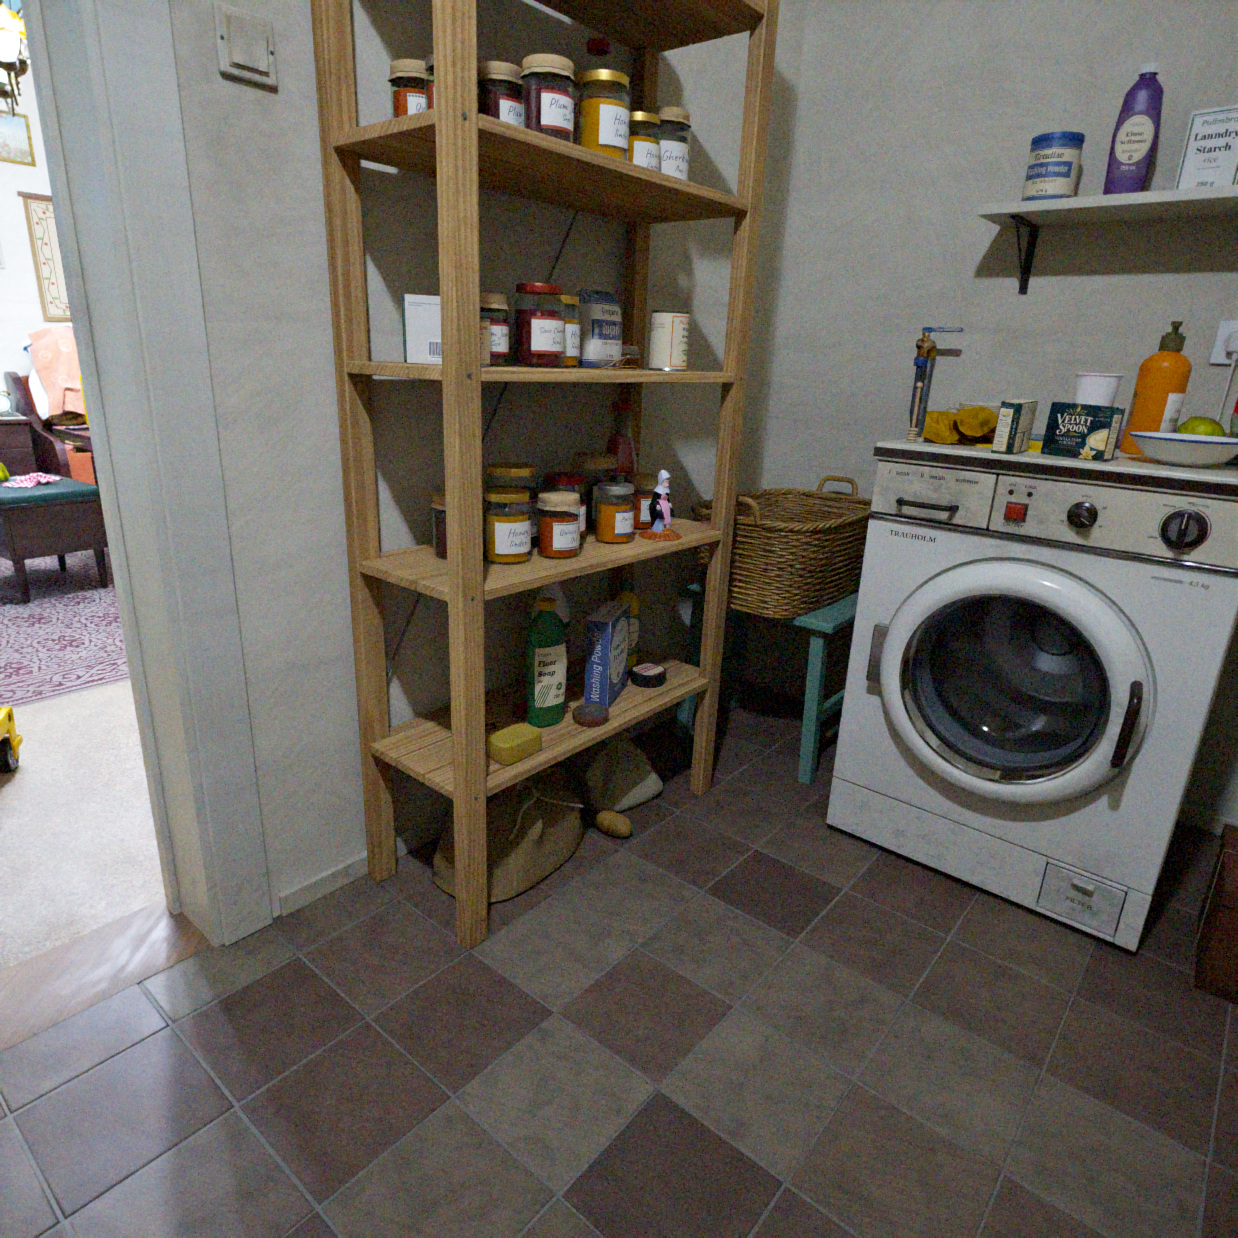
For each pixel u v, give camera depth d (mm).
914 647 1518
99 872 1537
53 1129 1039
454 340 1065
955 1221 973
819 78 2043
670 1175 1014
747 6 1369
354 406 1267
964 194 1887
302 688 1372
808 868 1642
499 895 1495
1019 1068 1190
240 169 1108
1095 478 1284
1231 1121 1120
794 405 2279
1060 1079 1176
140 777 1873
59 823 1685
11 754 1868
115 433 1151
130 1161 1003
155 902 1461
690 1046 1205
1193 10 1563
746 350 1602
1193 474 1205
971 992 1333
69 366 3960
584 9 1408
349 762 1484
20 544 2942
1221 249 1612
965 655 1850
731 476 1669
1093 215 1654
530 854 1526
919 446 1456
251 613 1271
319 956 1351
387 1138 1045
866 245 2056
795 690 2466
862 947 1425
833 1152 1052
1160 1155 1067
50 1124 1046
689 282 1921
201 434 1137
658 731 2216
